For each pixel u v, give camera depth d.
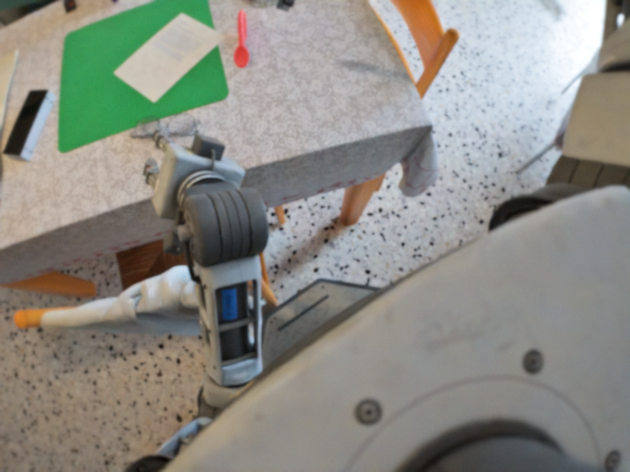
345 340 0.114
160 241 0.911
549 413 0.106
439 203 1.418
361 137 0.633
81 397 1.219
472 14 1.699
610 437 0.102
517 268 0.119
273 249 1.372
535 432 0.103
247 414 0.108
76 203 0.604
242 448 0.105
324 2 0.724
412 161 0.779
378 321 0.115
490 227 0.252
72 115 0.652
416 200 1.421
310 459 0.104
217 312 0.380
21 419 1.182
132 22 0.715
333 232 1.388
